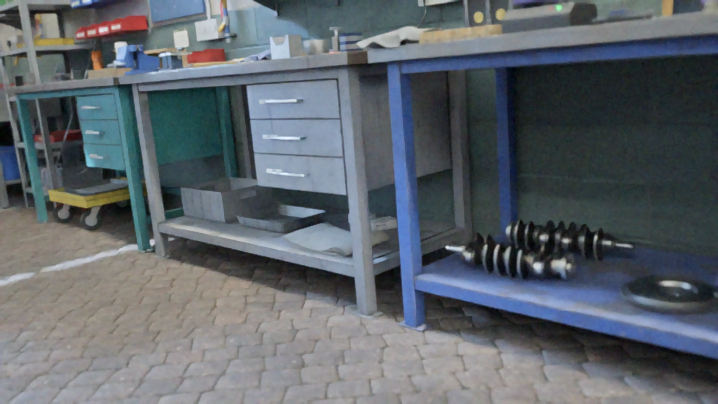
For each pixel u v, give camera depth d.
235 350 2.077
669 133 2.083
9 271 3.227
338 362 1.933
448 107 2.664
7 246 3.767
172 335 2.243
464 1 2.051
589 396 1.634
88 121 3.524
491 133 2.546
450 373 1.808
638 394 1.620
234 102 3.678
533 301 1.798
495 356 1.888
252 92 2.451
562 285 1.902
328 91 2.165
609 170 2.244
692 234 2.096
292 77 2.284
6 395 1.895
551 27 1.608
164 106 3.456
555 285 1.907
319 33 3.095
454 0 2.489
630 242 2.036
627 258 2.095
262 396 1.766
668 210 2.133
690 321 1.589
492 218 2.620
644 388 1.647
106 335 2.291
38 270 3.203
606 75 2.186
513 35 1.625
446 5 2.571
